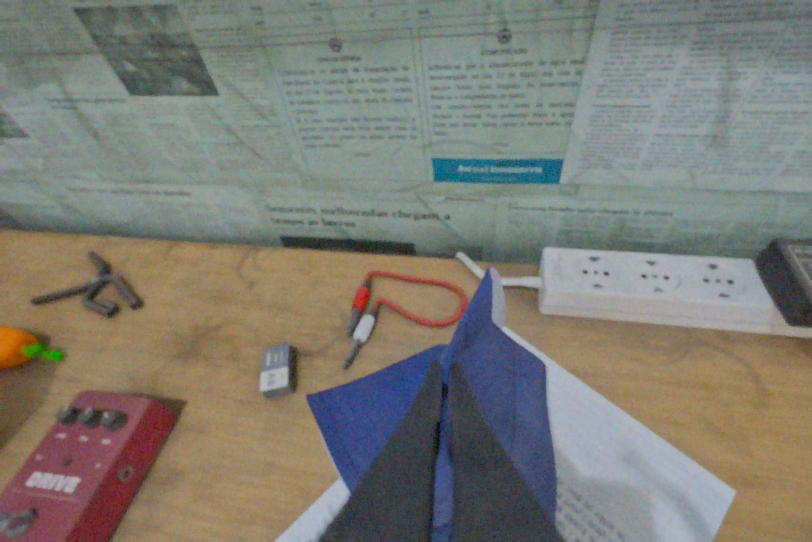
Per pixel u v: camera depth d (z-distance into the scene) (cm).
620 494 27.8
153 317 43.3
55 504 27.5
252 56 33.1
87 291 45.7
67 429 31.1
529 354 26.0
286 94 35.2
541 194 38.4
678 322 35.5
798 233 36.4
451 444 11.5
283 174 42.5
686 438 29.8
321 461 31.4
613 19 26.5
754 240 37.9
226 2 30.2
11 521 25.7
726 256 40.0
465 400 12.3
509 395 21.7
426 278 42.2
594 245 42.0
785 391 31.3
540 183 37.4
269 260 47.4
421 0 27.6
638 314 35.7
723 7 25.0
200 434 33.8
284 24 30.6
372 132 36.6
